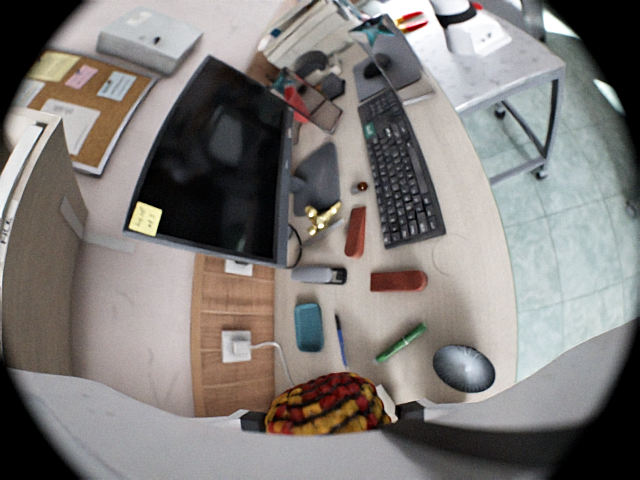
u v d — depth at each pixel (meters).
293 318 0.562
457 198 0.333
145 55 0.373
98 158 0.322
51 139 0.092
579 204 0.472
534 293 0.610
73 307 0.246
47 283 0.140
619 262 0.262
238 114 0.448
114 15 0.255
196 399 0.387
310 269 0.474
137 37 0.311
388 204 0.415
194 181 0.345
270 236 0.450
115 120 0.352
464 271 0.303
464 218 0.318
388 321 0.381
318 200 0.575
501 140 0.804
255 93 0.504
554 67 0.174
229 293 0.543
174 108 0.323
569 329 0.432
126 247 0.369
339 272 0.478
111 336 0.300
